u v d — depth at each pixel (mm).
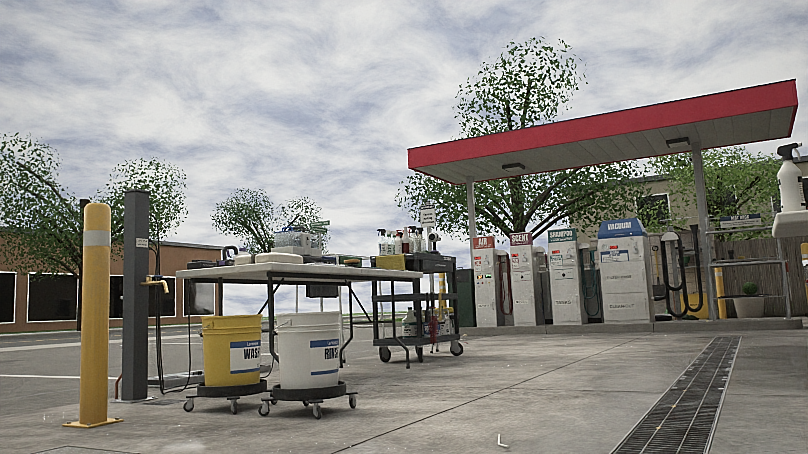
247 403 3275
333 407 3017
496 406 2852
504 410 2738
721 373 3727
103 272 2882
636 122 8512
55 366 6684
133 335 3563
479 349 6595
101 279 2871
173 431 2553
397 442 2169
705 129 8615
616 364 4497
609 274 9009
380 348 5470
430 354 6176
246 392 3006
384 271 4512
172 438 2405
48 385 4664
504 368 4524
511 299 9953
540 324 9664
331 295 6312
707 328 8303
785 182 2276
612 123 8667
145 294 3657
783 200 2282
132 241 3640
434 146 9992
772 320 7959
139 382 3564
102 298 2865
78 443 2384
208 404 3299
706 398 2838
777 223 2239
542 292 10021
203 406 3232
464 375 4175
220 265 3725
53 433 2623
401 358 5827
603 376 3821
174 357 7378
